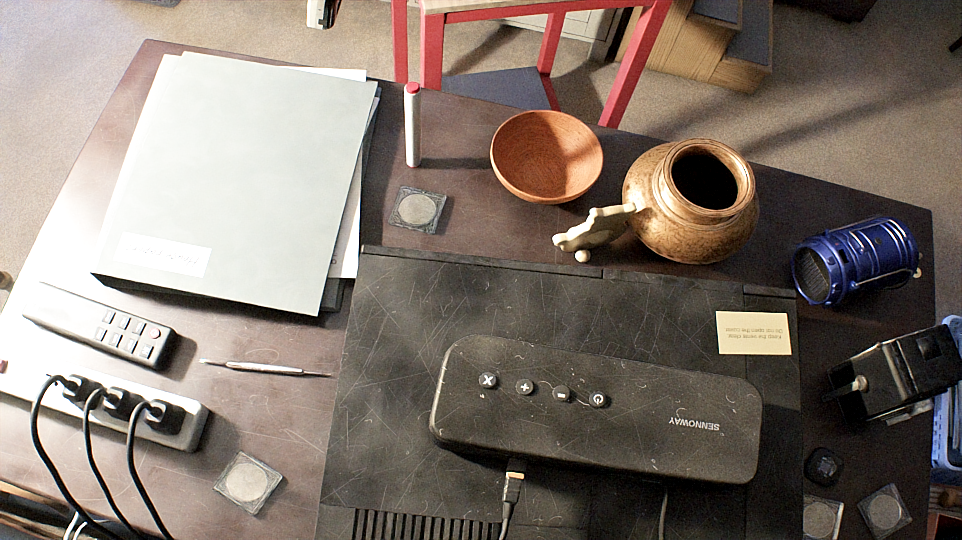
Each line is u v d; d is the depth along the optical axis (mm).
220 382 724
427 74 1254
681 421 598
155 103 808
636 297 709
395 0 1585
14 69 2064
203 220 754
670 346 691
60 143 1964
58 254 767
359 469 625
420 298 694
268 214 769
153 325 720
